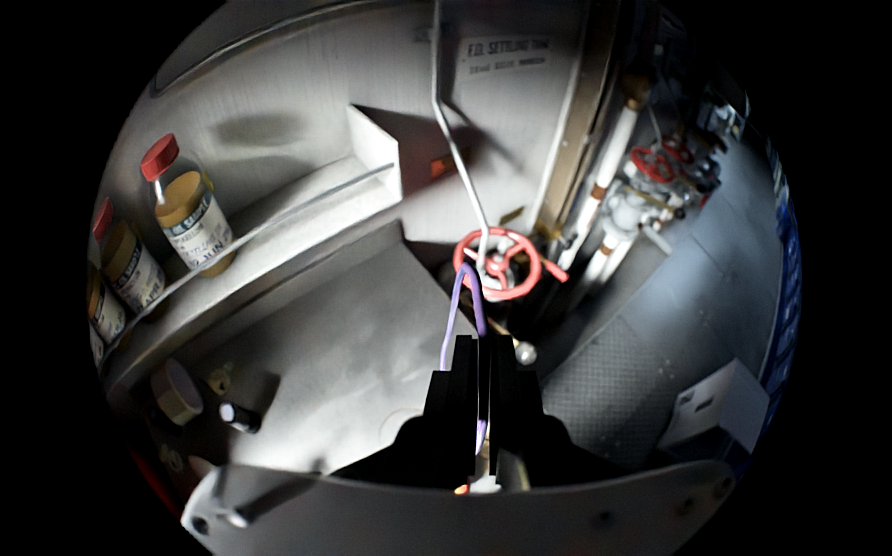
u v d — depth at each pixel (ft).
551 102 1.789
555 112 1.888
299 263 1.567
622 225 2.985
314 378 1.484
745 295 5.248
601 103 1.773
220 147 0.891
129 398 1.158
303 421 1.370
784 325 4.081
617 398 4.253
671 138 2.777
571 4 1.176
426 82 1.232
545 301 4.043
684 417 3.651
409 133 1.402
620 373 4.455
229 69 0.694
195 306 0.909
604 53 1.393
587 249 4.846
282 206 1.138
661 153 3.986
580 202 3.267
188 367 1.440
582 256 4.948
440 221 2.053
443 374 0.347
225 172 0.976
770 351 4.531
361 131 1.115
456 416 0.261
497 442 0.273
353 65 0.987
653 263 5.534
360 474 0.218
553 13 1.201
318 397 1.437
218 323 1.423
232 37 0.596
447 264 2.444
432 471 0.204
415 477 0.199
